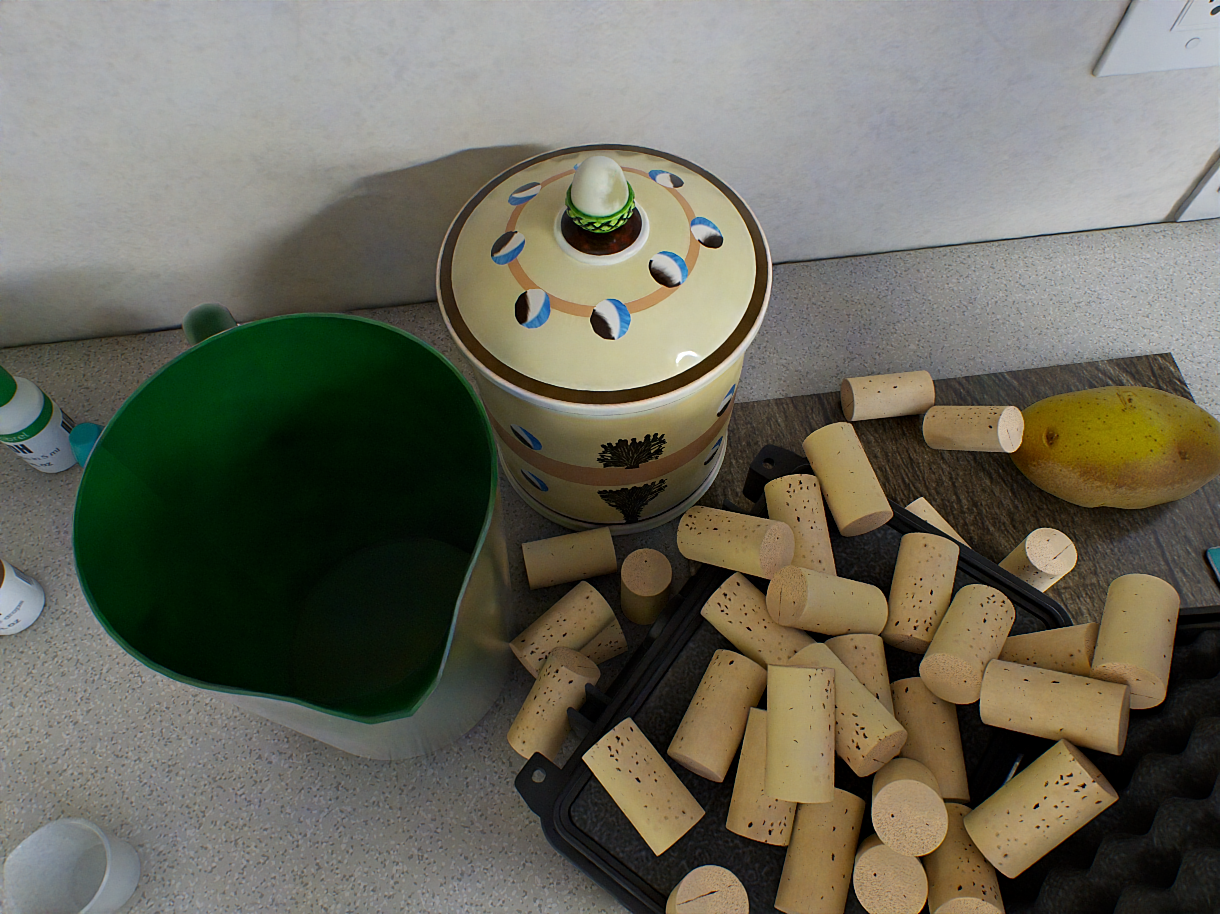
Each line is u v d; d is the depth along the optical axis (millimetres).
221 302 545
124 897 414
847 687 342
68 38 385
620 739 349
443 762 440
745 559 376
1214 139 536
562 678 398
